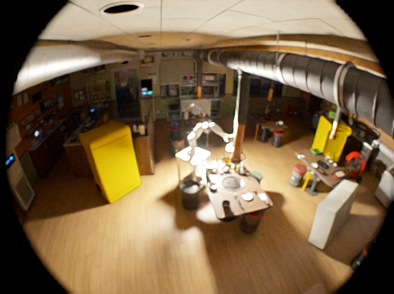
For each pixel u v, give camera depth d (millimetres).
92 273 1671
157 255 2189
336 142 3822
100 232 2379
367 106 480
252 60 1433
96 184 3149
